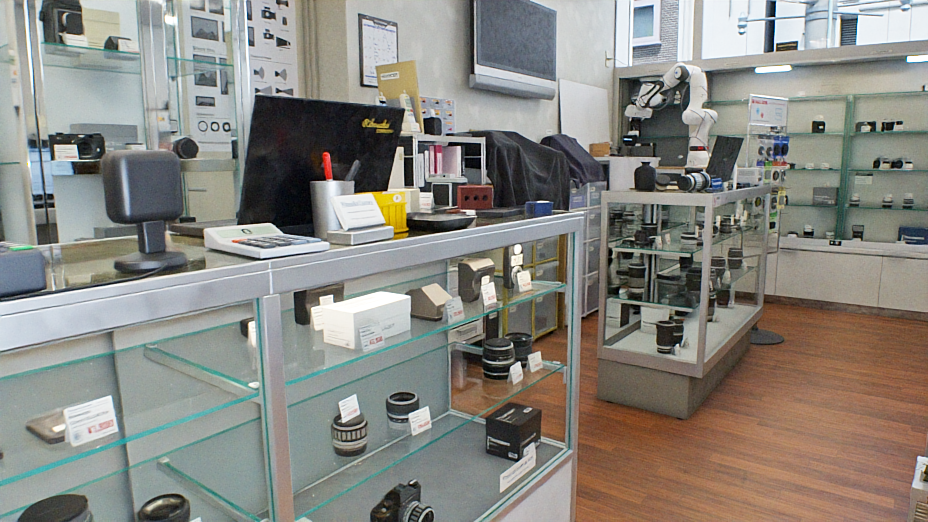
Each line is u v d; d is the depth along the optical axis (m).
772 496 1.839
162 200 0.691
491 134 3.031
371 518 1.156
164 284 0.649
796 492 1.857
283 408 0.793
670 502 1.822
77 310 0.579
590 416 2.461
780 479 1.938
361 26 2.650
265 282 0.753
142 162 0.668
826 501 1.801
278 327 0.775
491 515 1.259
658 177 2.417
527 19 3.562
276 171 0.948
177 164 0.703
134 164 0.661
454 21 3.175
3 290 0.539
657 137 4.761
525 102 3.812
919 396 2.591
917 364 3.005
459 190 1.407
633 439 2.248
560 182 3.523
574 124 4.311
